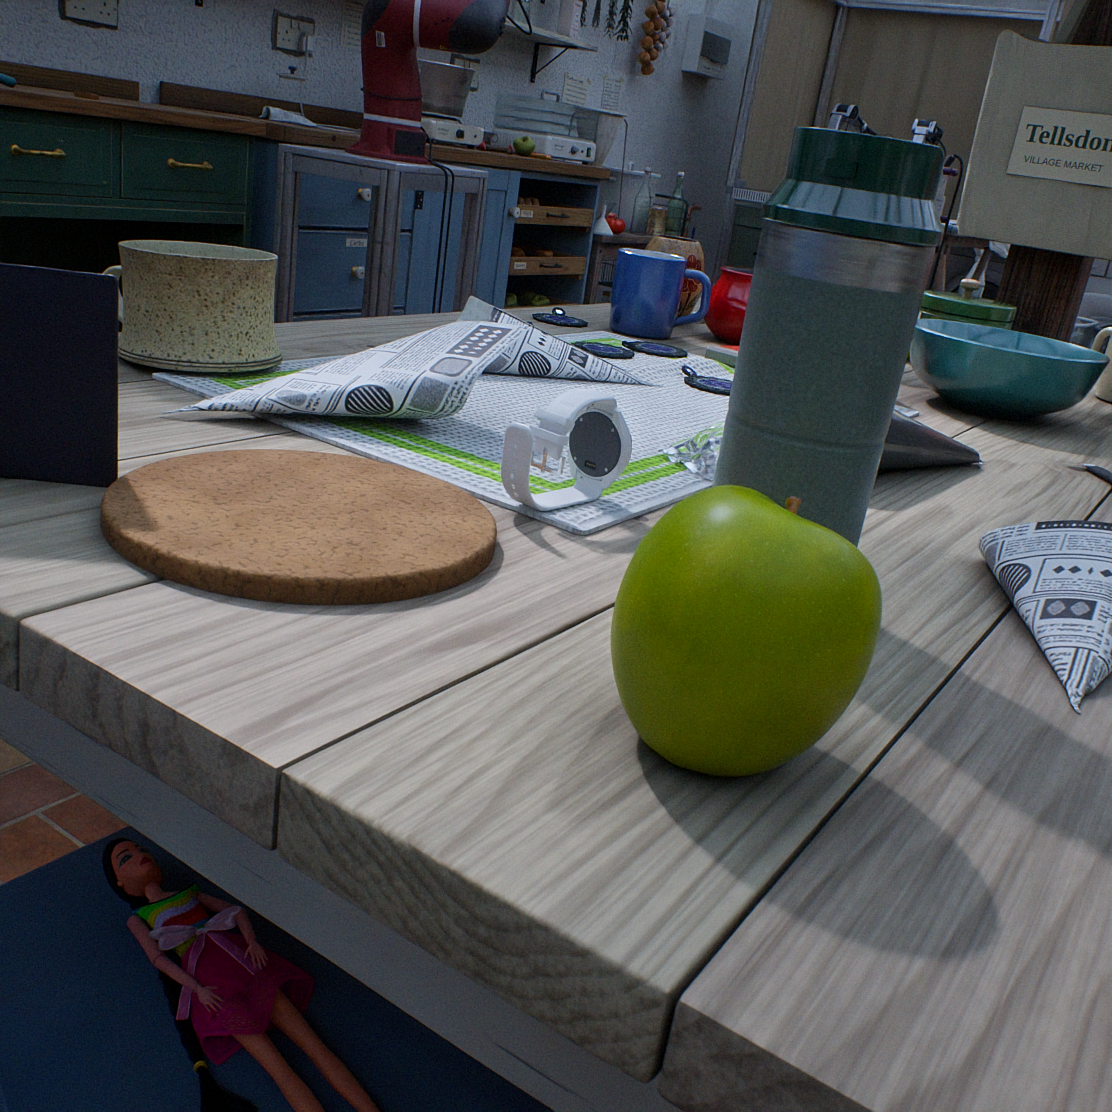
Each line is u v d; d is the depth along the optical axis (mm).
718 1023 272
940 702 464
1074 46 1664
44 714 564
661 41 4942
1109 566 565
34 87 2687
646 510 651
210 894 743
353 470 606
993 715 459
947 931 318
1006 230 1770
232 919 673
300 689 395
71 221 2952
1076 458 989
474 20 2405
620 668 373
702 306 1278
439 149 3268
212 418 706
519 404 855
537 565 545
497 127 3911
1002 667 509
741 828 353
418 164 2547
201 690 385
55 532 496
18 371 531
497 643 455
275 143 2872
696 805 362
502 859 320
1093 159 1679
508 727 392
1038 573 577
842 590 344
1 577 445
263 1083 607
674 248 1368
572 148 3920
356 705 390
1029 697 482
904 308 470
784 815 364
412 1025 661
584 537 595
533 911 301
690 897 316
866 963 300
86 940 687
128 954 681
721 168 5974
